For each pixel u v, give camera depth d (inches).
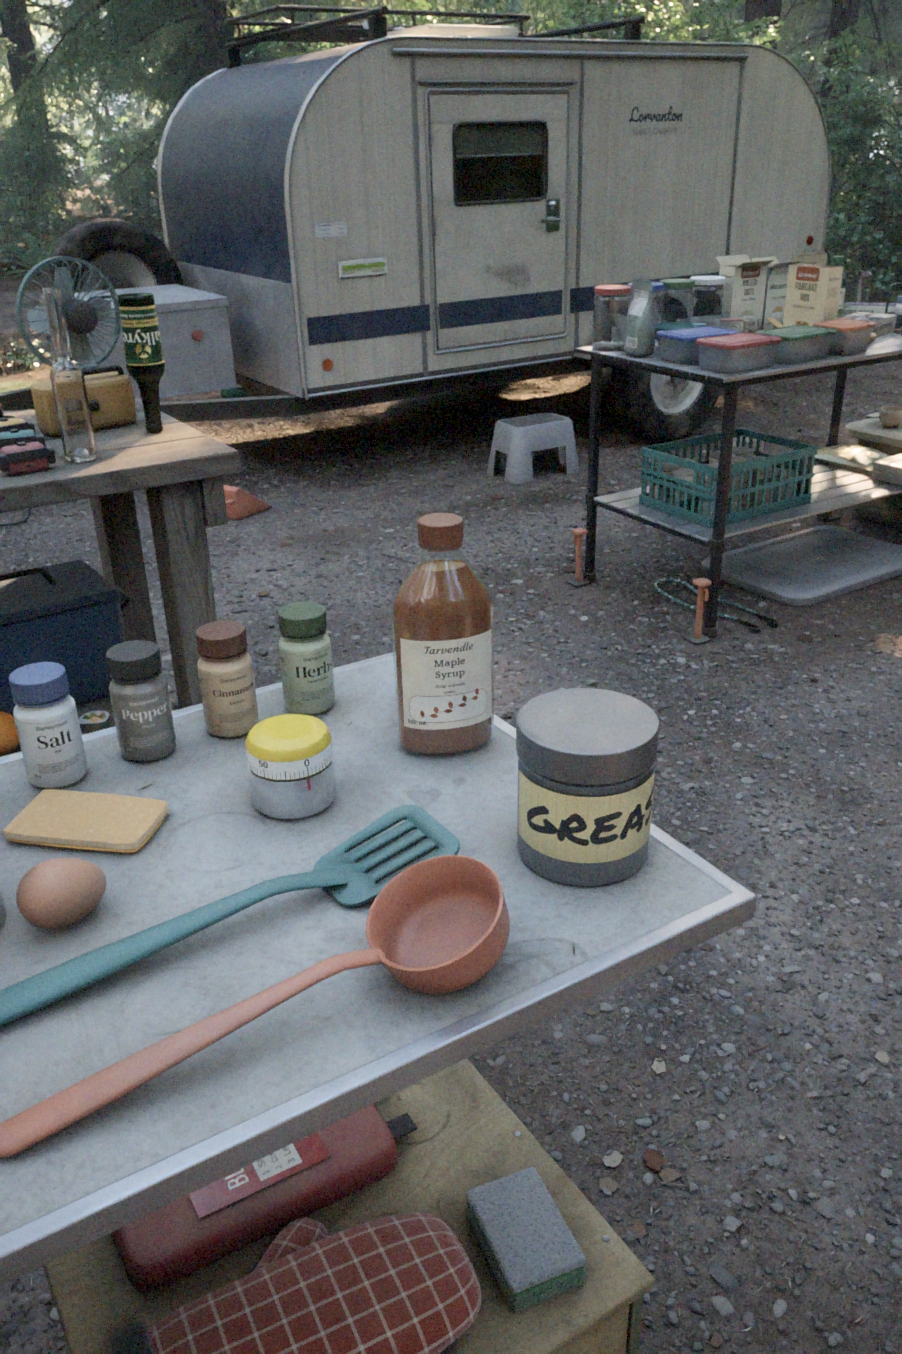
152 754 33.88
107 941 26.33
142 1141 20.96
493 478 179.29
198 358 171.27
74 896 26.11
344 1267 33.33
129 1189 19.95
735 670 111.99
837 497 128.51
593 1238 36.27
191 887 28.23
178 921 25.69
